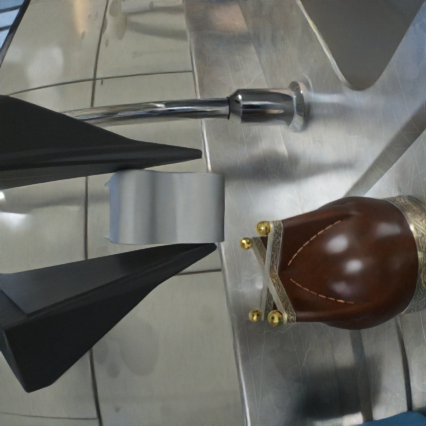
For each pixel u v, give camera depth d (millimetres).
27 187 399
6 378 307
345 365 310
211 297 370
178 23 546
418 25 162
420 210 193
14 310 87
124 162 101
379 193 254
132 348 340
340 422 308
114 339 342
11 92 460
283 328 345
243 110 346
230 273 363
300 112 350
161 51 511
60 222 386
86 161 93
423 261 178
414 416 184
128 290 101
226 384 335
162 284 370
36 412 298
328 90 301
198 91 458
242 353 332
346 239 180
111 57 499
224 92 461
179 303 364
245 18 534
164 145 111
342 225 186
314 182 360
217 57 490
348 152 283
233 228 384
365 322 185
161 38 525
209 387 332
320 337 344
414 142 203
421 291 182
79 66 487
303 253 192
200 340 351
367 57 292
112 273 106
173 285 371
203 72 474
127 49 509
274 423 305
